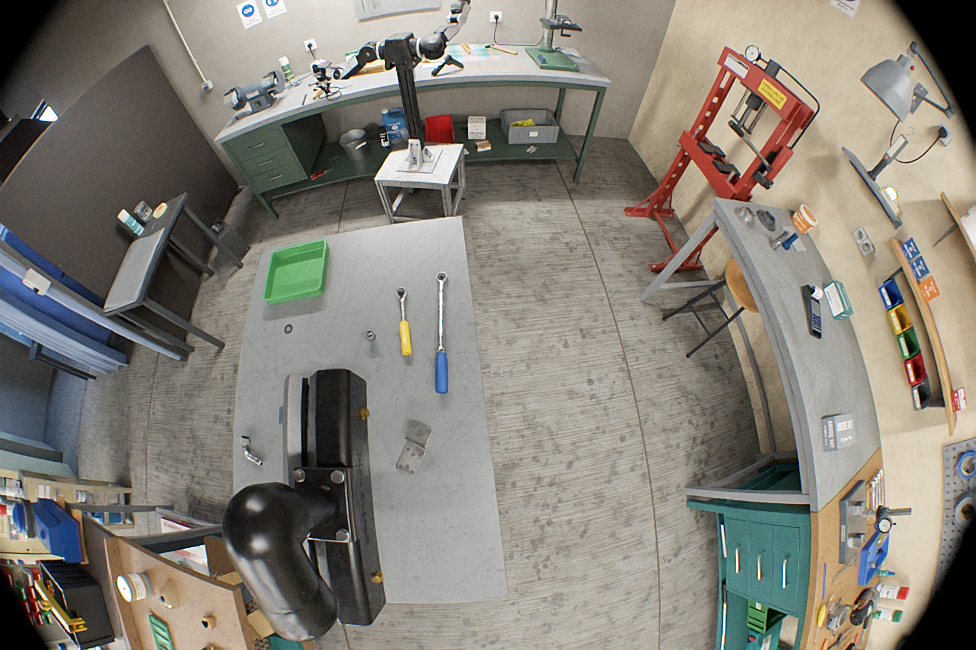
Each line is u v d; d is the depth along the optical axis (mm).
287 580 215
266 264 907
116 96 676
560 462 1426
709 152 1239
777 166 851
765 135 1017
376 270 878
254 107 1332
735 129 738
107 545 375
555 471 1409
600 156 2355
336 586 361
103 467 1234
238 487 623
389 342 788
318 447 457
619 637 991
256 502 236
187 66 1100
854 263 675
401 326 780
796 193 943
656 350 1645
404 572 562
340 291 853
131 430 1406
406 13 1342
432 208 2086
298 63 1496
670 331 1691
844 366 653
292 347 786
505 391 1579
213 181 1924
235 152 1450
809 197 865
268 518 231
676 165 1571
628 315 1737
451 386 742
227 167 2133
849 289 725
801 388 641
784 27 513
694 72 1340
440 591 543
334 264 892
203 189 1810
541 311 1755
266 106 1356
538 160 2304
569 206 2086
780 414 1211
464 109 2186
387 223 2042
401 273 871
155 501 1216
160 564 441
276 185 1820
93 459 1240
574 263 1885
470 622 1091
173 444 1404
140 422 1441
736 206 950
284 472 504
